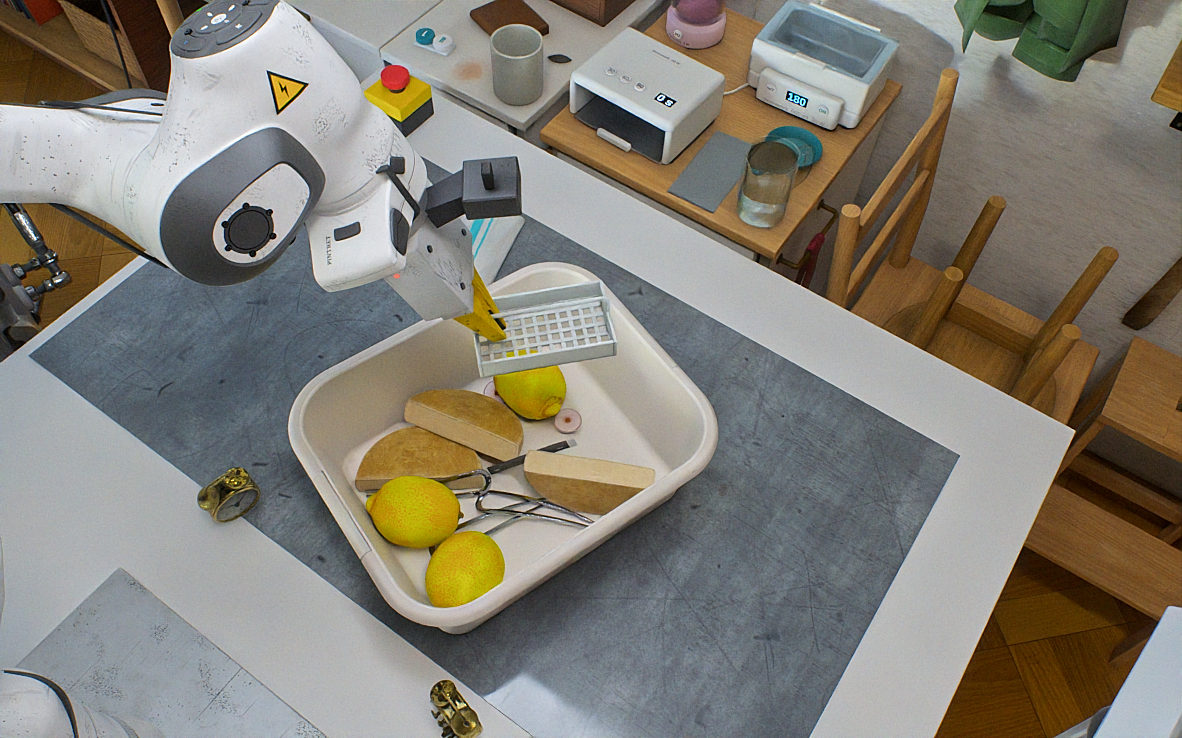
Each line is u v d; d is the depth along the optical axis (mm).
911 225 1664
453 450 1060
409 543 988
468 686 949
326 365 1155
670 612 999
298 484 1066
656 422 1070
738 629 992
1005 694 1775
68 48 2541
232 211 584
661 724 936
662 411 1052
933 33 1535
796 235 1497
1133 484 1874
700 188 1434
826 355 1195
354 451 1082
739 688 958
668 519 1058
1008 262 1761
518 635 980
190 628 962
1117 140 1480
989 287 1827
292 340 1174
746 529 1055
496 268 1237
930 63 1574
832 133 1515
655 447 1090
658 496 934
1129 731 349
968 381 1181
